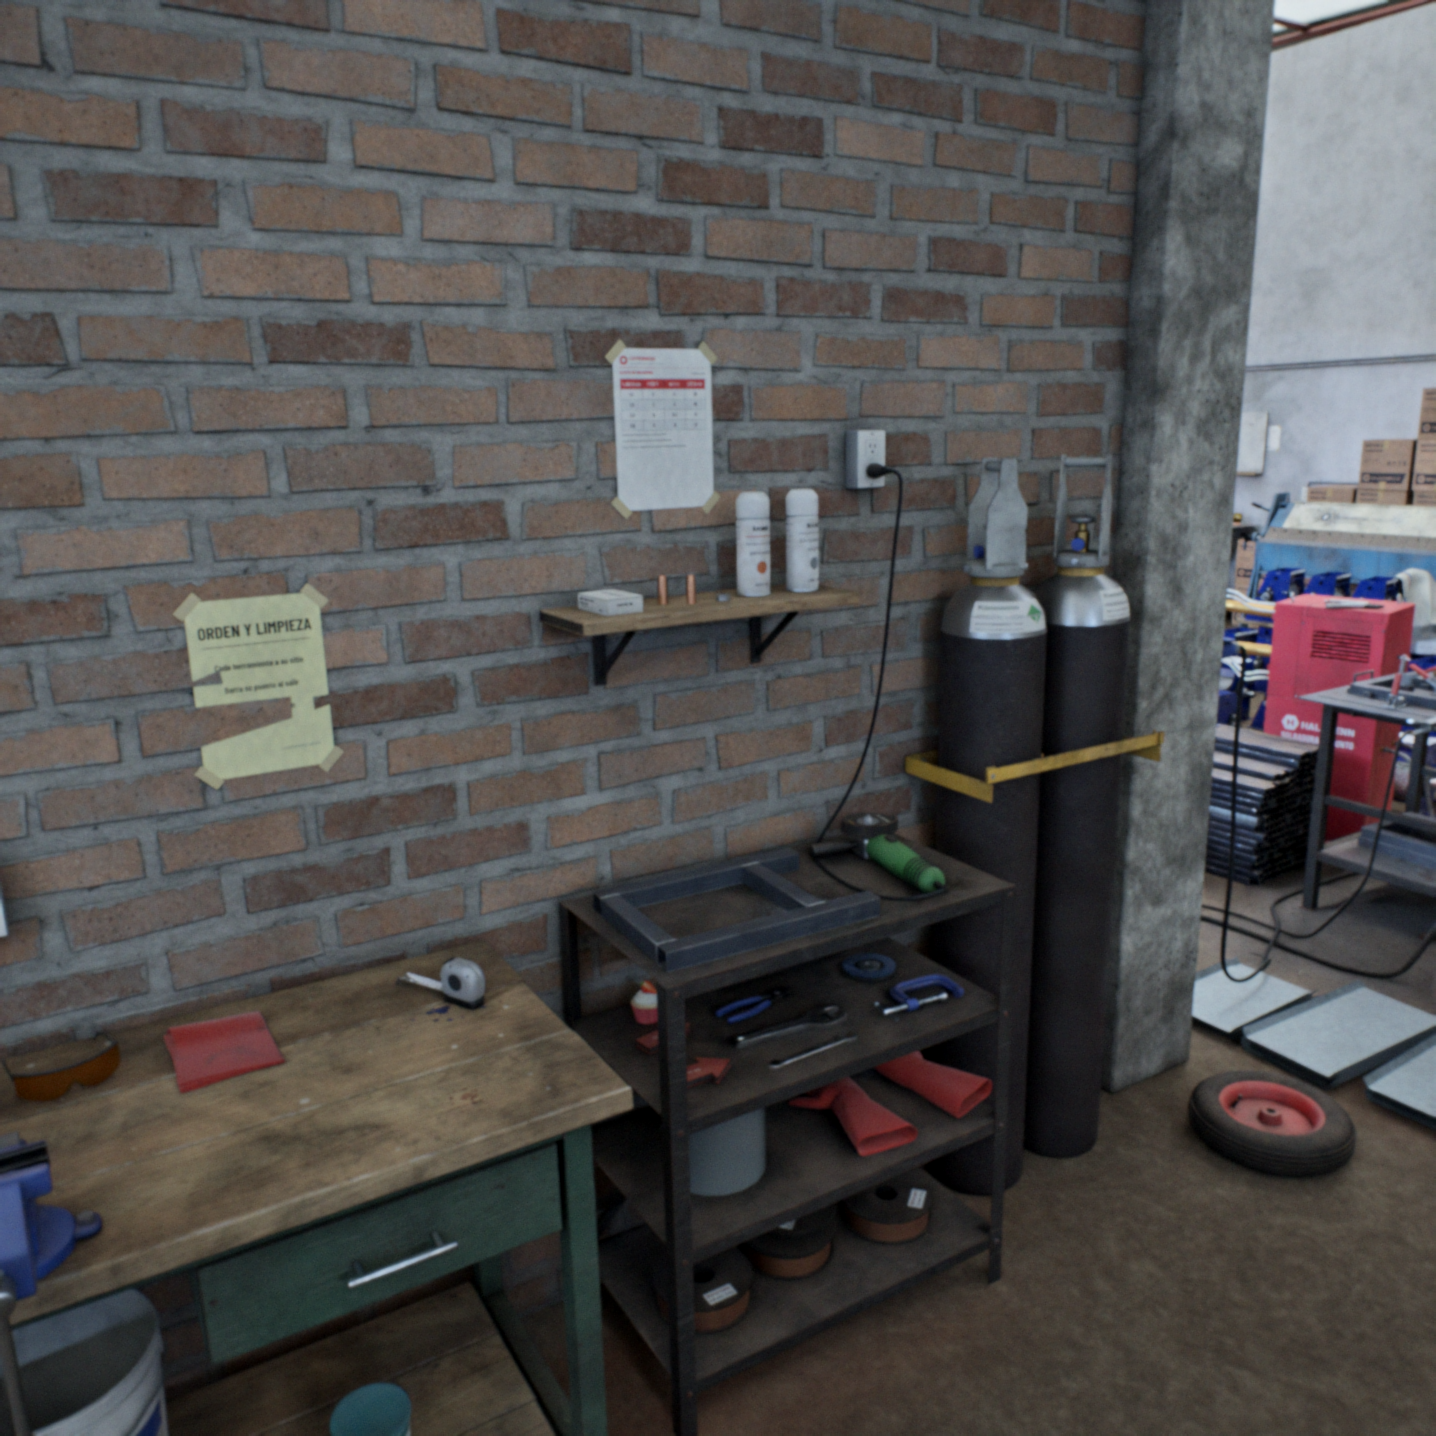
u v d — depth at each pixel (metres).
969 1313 2.456
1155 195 2.717
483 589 2.114
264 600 1.923
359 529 1.981
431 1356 2.113
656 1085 2.127
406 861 2.143
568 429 2.144
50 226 1.678
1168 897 3.189
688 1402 2.142
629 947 2.093
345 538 1.971
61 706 1.803
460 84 1.926
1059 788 2.734
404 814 2.120
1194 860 3.218
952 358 2.570
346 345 1.913
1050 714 2.710
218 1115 1.673
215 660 1.902
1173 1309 2.454
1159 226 2.720
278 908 2.038
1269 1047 3.379
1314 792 4.325
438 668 2.104
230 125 1.767
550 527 2.159
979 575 2.534
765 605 2.199
